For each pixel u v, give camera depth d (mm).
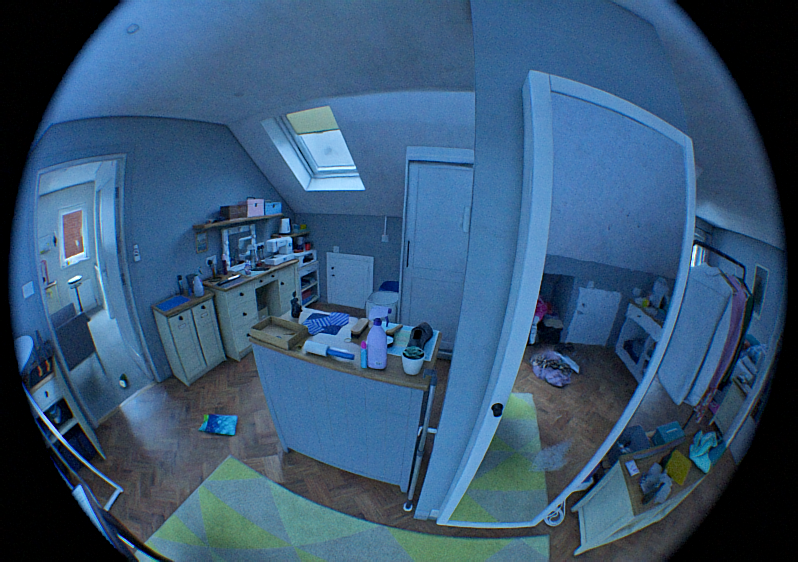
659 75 261
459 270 2346
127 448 727
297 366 1046
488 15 394
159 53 446
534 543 674
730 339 409
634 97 342
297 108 1834
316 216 3525
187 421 1291
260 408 1676
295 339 1086
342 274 3632
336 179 2994
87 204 1822
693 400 515
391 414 983
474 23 415
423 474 1289
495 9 380
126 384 1292
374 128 1990
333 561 650
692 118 473
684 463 353
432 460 803
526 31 384
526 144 463
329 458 1214
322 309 3589
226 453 1172
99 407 829
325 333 1214
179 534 413
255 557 534
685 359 697
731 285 415
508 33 402
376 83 1498
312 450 1234
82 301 1880
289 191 3092
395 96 1645
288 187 3011
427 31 819
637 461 583
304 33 785
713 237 2313
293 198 3236
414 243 2389
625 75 327
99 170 1458
